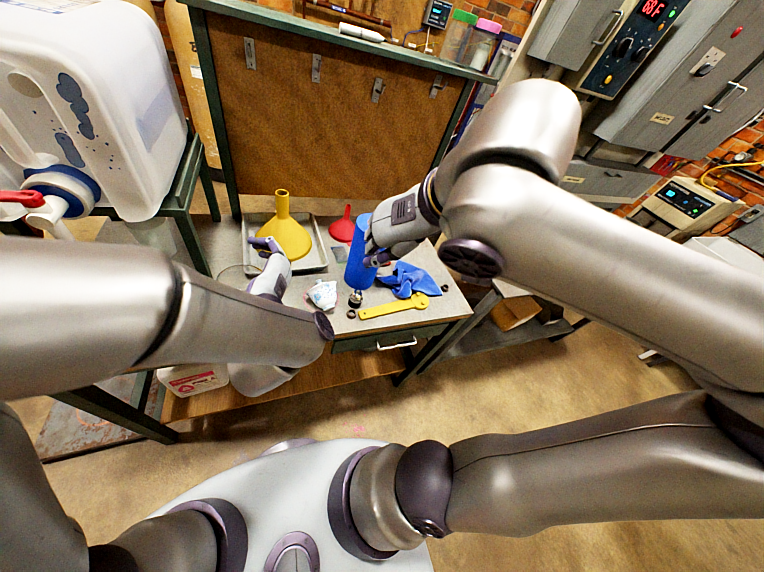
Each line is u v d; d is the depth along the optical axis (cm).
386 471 42.3
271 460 48.9
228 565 36.2
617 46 71.4
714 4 67.5
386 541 37.3
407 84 75.1
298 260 85.8
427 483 34.4
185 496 43.3
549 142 15.3
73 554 19.3
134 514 92.9
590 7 61.8
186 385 93.9
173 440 105.1
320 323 31.4
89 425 101.1
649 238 14.4
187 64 170.0
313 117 74.8
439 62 65.8
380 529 37.4
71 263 11.9
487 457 30.9
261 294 38.5
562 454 25.5
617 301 14.8
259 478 46.8
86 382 12.9
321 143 81.1
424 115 83.5
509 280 17.0
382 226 33.6
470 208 15.5
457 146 21.0
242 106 68.1
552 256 14.5
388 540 37.1
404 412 137.9
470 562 105.0
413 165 96.7
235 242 85.0
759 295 13.5
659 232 198.1
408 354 161.7
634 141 92.7
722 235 195.9
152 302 13.8
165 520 34.6
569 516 24.7
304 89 69.1
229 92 65.1
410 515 34.7
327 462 50.6
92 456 100.1
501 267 15.4
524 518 26.9
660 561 120.2
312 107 72.8
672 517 20.6
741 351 13.9
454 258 17.5
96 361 12.3
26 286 10.4
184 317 15.6
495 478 28.9
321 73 67.4
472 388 156.4
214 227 87.3
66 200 40.8
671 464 19.9
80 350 11.6
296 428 121.8
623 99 85.9
